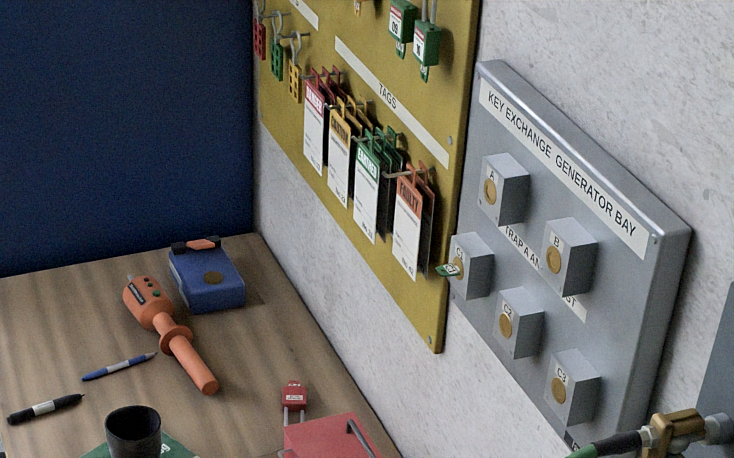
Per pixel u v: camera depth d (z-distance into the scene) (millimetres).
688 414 1087
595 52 1213
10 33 2075
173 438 2002
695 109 1085
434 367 1781
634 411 1260
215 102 2285
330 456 1816
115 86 2200
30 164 2243
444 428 1795
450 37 1471
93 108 2214
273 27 1987
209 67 2236
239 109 2310
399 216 1663
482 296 1483
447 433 1789
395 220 1679
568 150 1238
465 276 1463
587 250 1228
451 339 1703
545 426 1497
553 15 1270
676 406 1221
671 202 1152
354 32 1745
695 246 1132
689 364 1184
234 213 2454
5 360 2151
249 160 2388
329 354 2166
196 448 1985
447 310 1694
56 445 1989
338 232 2034
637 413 1263
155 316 2172
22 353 2166
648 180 1179
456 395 1729
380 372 1993
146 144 2294
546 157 1282
